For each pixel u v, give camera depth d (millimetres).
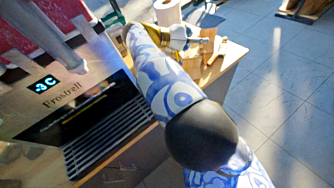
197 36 705
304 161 1034
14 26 204
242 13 2287
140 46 233
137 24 321
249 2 2431
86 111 437
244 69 1632
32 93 310
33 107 331
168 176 1169
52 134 414
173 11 530
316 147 1066
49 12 223
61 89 344
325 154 1031
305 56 1554
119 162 567
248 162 297
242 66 1663
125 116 538
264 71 1557
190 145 127
